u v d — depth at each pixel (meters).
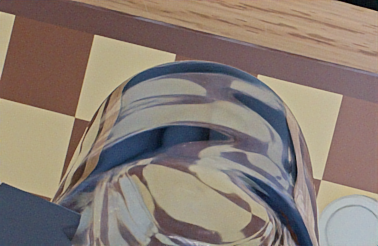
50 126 0.443
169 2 0.448
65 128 0.442
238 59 0.433
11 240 0.115
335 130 0.428
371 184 0.427
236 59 0.433
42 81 0.443
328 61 0.430
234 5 0.445
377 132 0.426
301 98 0.430
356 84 0.427
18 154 0.445
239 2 0.445
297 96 0.430
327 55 0.440
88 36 0.440
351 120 0.427
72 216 0.126
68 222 0.124
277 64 0.431
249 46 0.432
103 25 0.439
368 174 0.427
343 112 0.428
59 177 0.443
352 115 0.427
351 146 0.427
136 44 0.438
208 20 0.446
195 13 0.447
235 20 0.445
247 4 0.444
